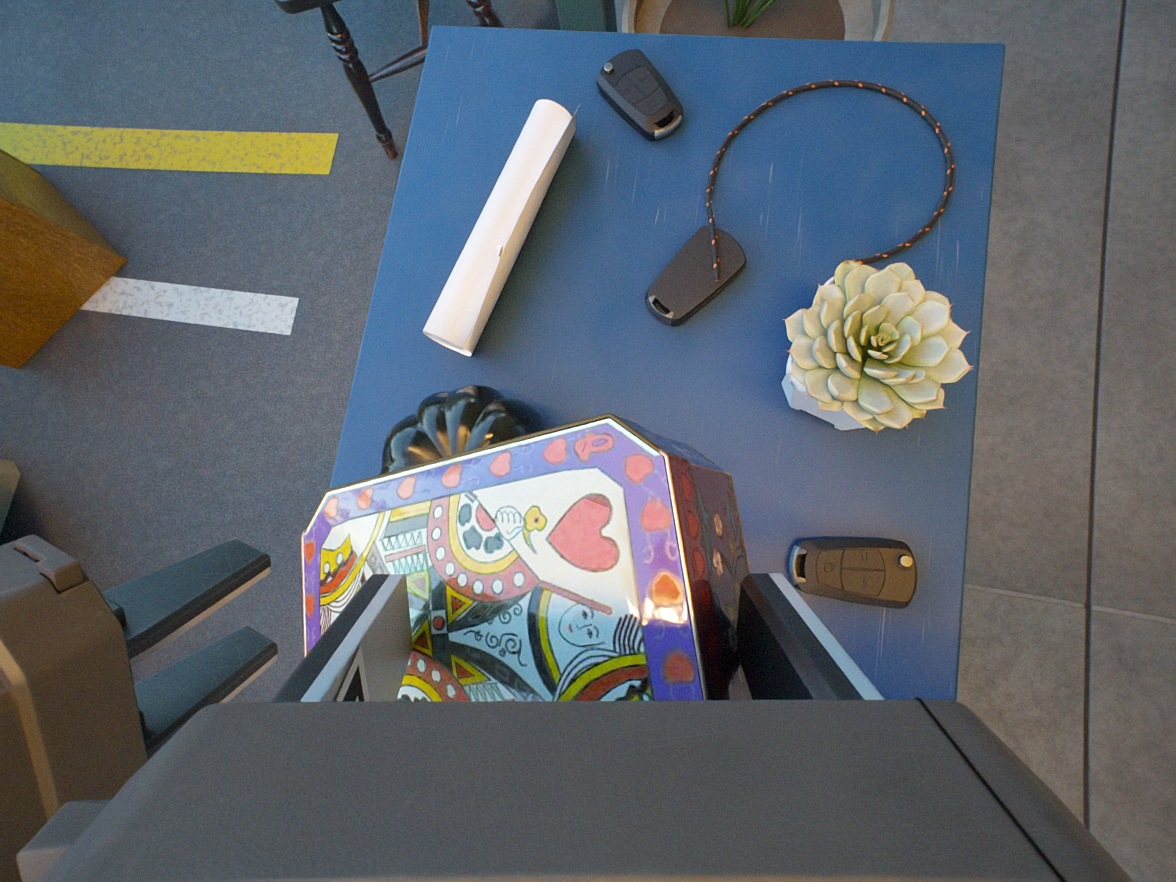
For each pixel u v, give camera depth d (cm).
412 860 5.6
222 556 23.7
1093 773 122.1
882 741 6.9
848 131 45.1
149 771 6.7
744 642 13.5
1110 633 125.5
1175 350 132.6
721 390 43.1
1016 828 6.0
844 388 32.7
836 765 6.6
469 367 45.8
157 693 23.1
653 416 43.4
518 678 13.0
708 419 42.9
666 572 12.3
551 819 6.0
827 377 33.8
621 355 44.5
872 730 7.1
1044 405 134.0
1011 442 133.6
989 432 134.5
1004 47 44.6
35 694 16.4
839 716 7.3
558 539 13.2
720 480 15.8
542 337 45.5
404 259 48.0
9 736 16.4
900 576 38.3
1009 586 129.1
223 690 23.8
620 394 44.0
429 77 50.4
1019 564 129.5
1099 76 144.3
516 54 49.7
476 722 7.2
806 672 10.2
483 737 7.0
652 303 43.7
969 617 129.1
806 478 41.4
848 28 112.3
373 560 15.7
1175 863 118.5
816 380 33.4
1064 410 133.3
